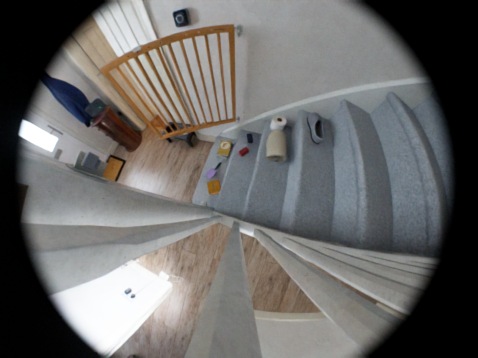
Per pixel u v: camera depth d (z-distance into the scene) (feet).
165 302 3.028
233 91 2.308
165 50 1.542
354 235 1.049
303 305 2.939
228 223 2.191
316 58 1.212
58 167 0.165
